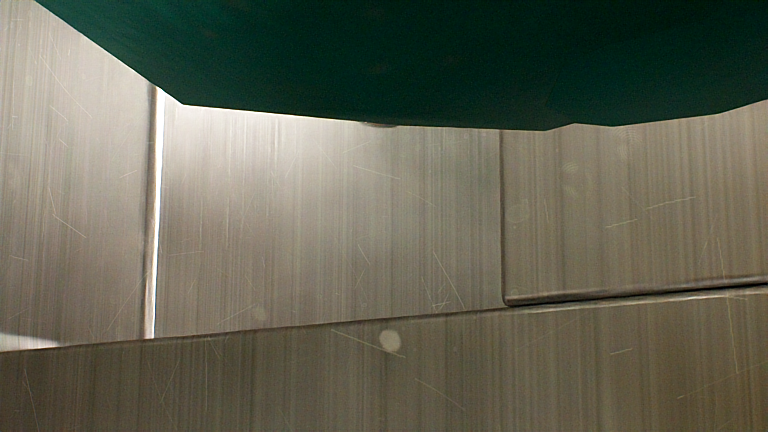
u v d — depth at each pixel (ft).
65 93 2.275
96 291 2.283
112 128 2.367
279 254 2.259
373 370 1.354
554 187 1.291
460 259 2.076
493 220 2.060
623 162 1.259
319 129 2.271
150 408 1.494
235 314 2.281
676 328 1.199
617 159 1.263
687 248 1.209
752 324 1.164
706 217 1.206
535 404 1.254
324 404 1.376
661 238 1.224
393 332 1.351
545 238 1.285
